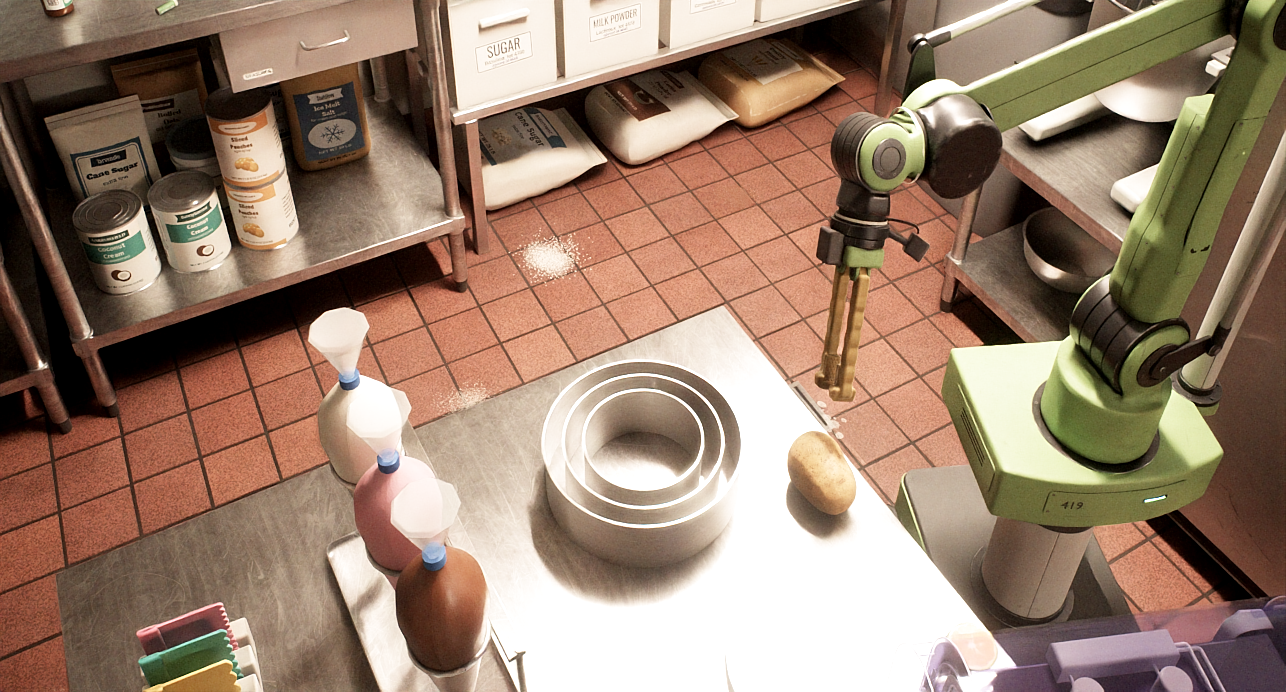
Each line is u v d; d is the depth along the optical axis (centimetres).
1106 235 232.3
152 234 274.8
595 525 122.7
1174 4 126.9
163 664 103.6
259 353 279.4
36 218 226.4
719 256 312.4
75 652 115.8
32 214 225.4
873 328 292.1
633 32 298.5
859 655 116.3
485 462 136.1
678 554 125.1
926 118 120.5
